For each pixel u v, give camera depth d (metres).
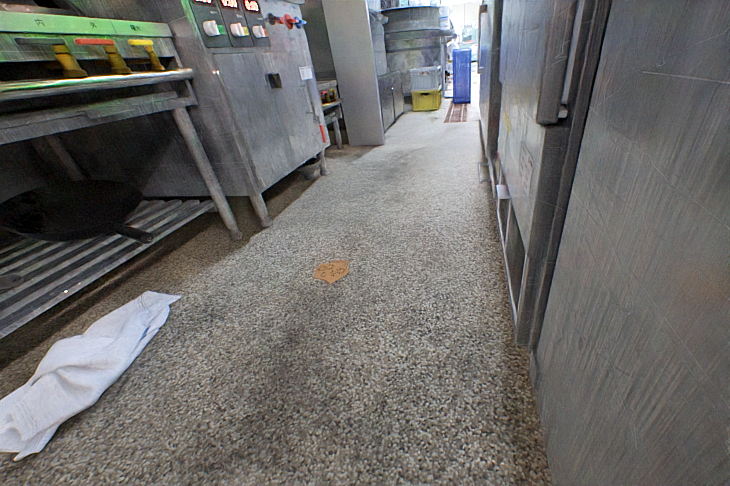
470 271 0.830
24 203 0.854
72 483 0.469
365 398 0.546
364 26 1.730
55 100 0.958
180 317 0.769
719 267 0.112
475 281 0.793
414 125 2.544
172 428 0.529
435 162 1.661
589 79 0.275
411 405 0.529
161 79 0.751
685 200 0.131
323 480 0.445
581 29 0.276
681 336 0.132
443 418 0.506
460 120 2.575
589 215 0.233
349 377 0.585
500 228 0.773
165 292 0.863
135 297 0.855
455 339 0.641
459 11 10.858
